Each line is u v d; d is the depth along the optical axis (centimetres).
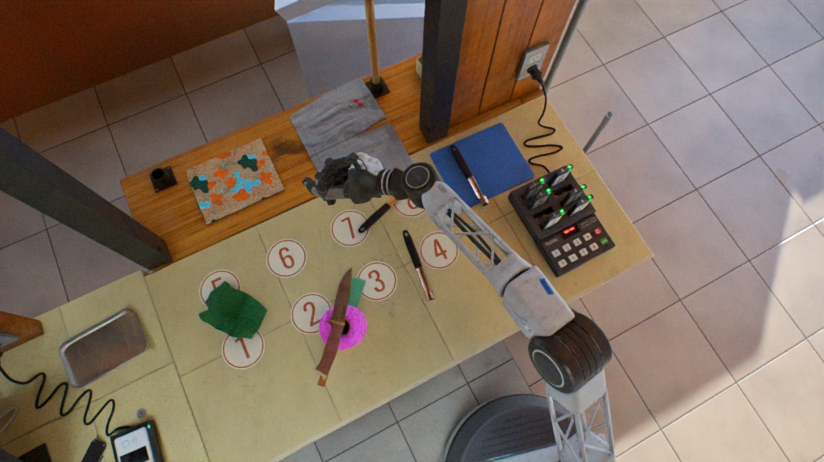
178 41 263.4
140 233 118.9
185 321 128.4
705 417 216.9
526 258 136.0
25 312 224.2
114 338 132.2
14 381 122.7
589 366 91.2
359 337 121.7
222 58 269.9
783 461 211.9
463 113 143.8
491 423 185.8
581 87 269.5
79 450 123.5
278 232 136.7
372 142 145.9
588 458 109.1
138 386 128.7
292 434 120.4
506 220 139.5
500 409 189.0
